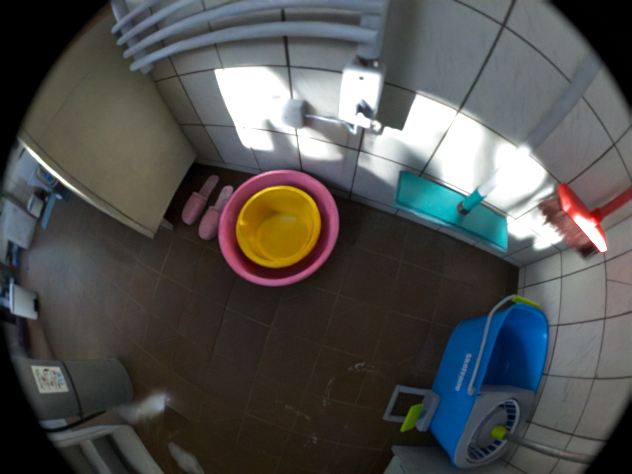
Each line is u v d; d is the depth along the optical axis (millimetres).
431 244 705
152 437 470
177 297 639
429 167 463
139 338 590
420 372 600
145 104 353
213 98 414
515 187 375
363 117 298
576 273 358
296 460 510
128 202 448
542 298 506
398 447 514
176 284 650
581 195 244
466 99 259
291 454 516
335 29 159
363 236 705
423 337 628
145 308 622
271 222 703
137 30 101
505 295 663
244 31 168
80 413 189
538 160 271
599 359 162
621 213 145
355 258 687
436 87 265
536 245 511
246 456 502
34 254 619
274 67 314
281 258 674
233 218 628
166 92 383
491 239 444
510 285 673
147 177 493
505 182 381
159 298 635
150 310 622
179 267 666
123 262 661
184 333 610
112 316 599
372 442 534
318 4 125
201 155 707
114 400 396
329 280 669
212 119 497
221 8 123
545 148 236
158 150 493
